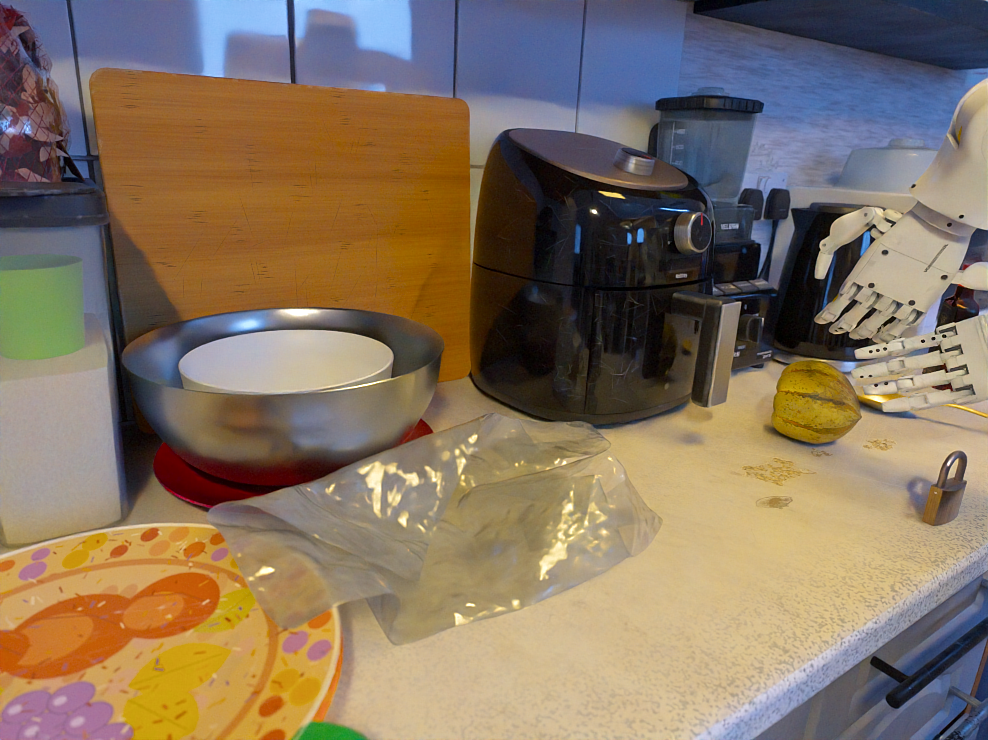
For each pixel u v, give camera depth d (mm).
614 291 705
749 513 602
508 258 755
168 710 321
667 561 526
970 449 759
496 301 781
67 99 626
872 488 658
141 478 620
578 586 491
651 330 733
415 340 713
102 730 309
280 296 756
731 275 979
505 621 452
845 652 453
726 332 706
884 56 1355
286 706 314
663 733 369
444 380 903
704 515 596
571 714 379
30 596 391
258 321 738
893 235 630
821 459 718
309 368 722
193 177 681
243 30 692
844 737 606
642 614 464
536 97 911
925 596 514
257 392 538
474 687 395
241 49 695
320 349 721
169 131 661
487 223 782
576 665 415
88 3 615
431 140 820
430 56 812
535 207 718
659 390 771
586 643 434
